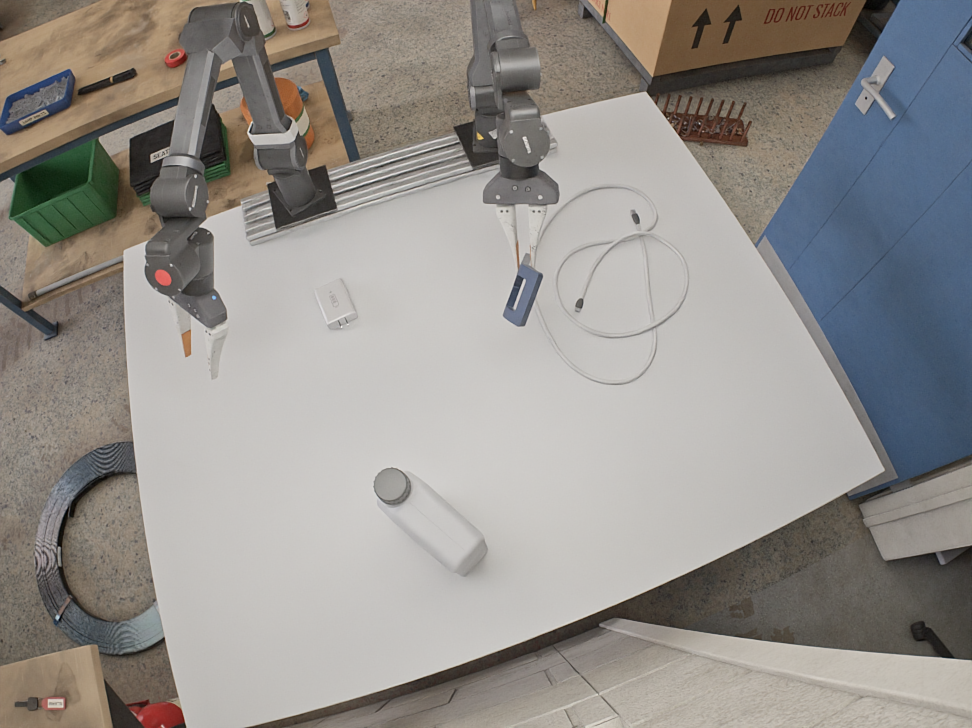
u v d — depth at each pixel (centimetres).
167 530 84.3
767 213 221.2
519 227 107.7
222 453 89.8
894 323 133.8
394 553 83.3
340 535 84.5
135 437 90.9
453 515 64.9
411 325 99.3
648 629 112.5
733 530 83.9
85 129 131.6
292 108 187.3
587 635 148.3
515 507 86.1
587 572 81.9
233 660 76.2
